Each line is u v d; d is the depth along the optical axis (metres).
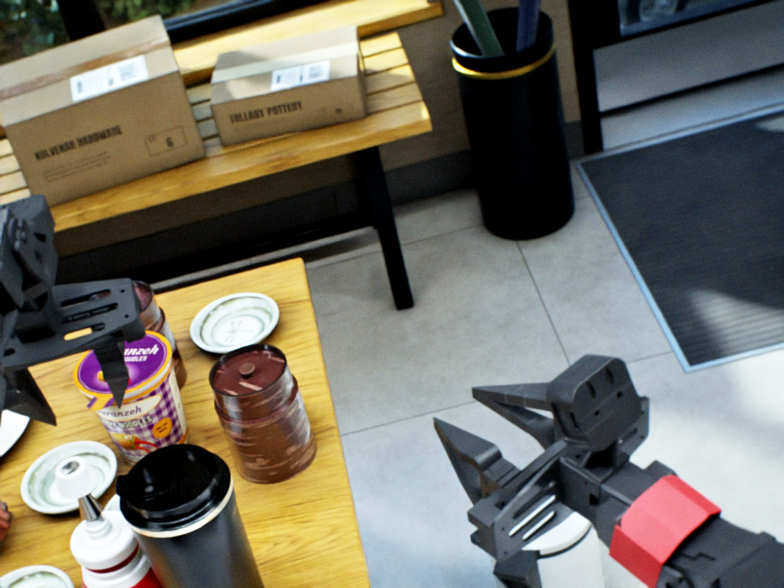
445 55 3.107
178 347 1.495
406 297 3.009
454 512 2.546
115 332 1.037
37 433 1.442
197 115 2.960
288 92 2.744
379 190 2.831
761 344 2.675
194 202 3.282
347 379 2.904
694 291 2.839
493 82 2.860
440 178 3.305
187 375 1.454
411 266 3.147
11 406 1.060
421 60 3.109
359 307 3.079
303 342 1.448
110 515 1.164
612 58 3.314
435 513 2.556
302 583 1.196
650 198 3.113
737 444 2.503
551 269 3.014
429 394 2.806
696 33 3.295
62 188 2.794
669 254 2.948
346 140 2.737
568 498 0.914
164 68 2.705
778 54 3.352
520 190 3.025
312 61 2.794
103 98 2.694
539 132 2.940
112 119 2.725
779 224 2.934
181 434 1.356
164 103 2.726
